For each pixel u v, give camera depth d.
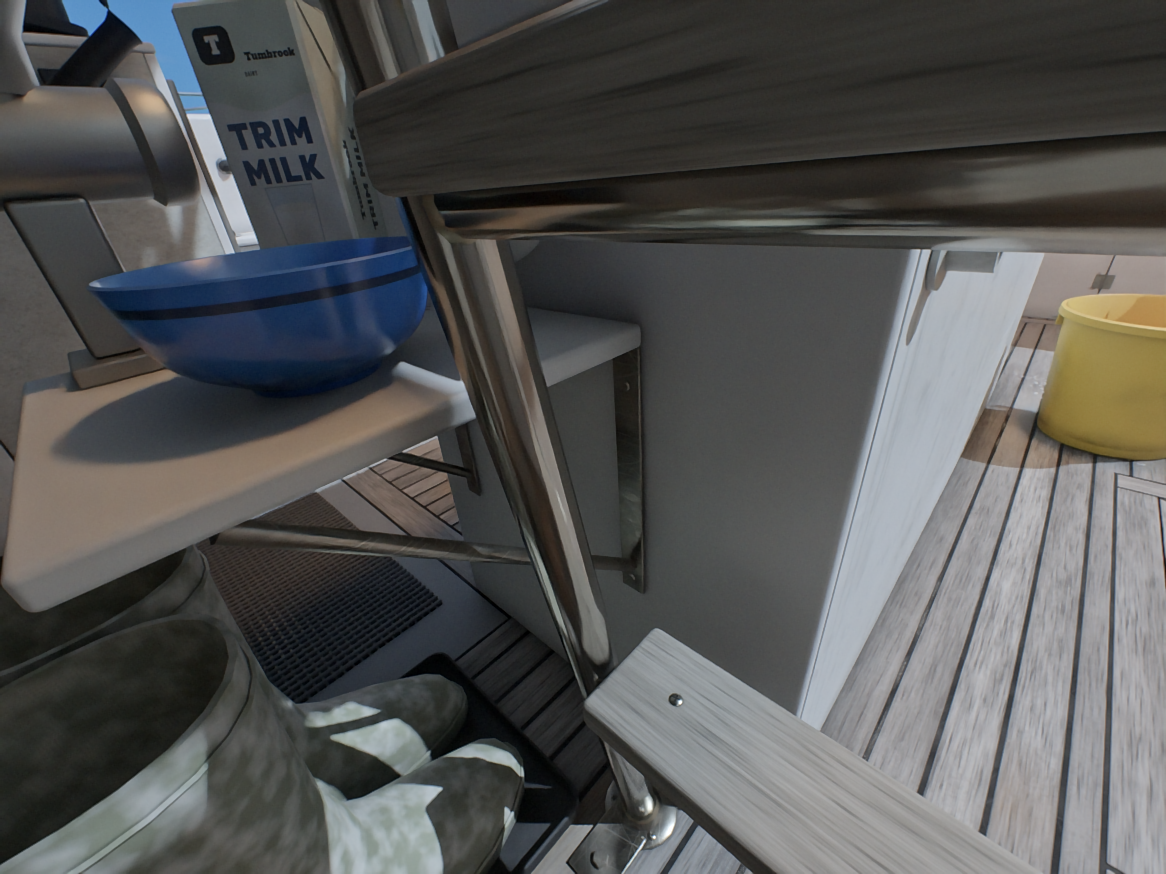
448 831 0.391
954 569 0.712
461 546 0.267
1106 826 0.432
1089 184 0.051
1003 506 0.826
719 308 0.271
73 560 0.143
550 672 0.617
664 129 0.060
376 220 0.363
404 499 0.995
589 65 0.064
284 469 0.179
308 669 0.643
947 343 0.346
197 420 0.225
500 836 0.434
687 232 0.089
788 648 0.341
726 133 0.056
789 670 0.349
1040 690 0.544
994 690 0.549
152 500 0.164
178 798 0.206
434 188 0.102
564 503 0.217
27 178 0.249
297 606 0.745
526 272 0.371
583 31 0.062
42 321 0.881
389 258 0.212
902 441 0.327
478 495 0.591
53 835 0.175
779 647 0.347
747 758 0.244
